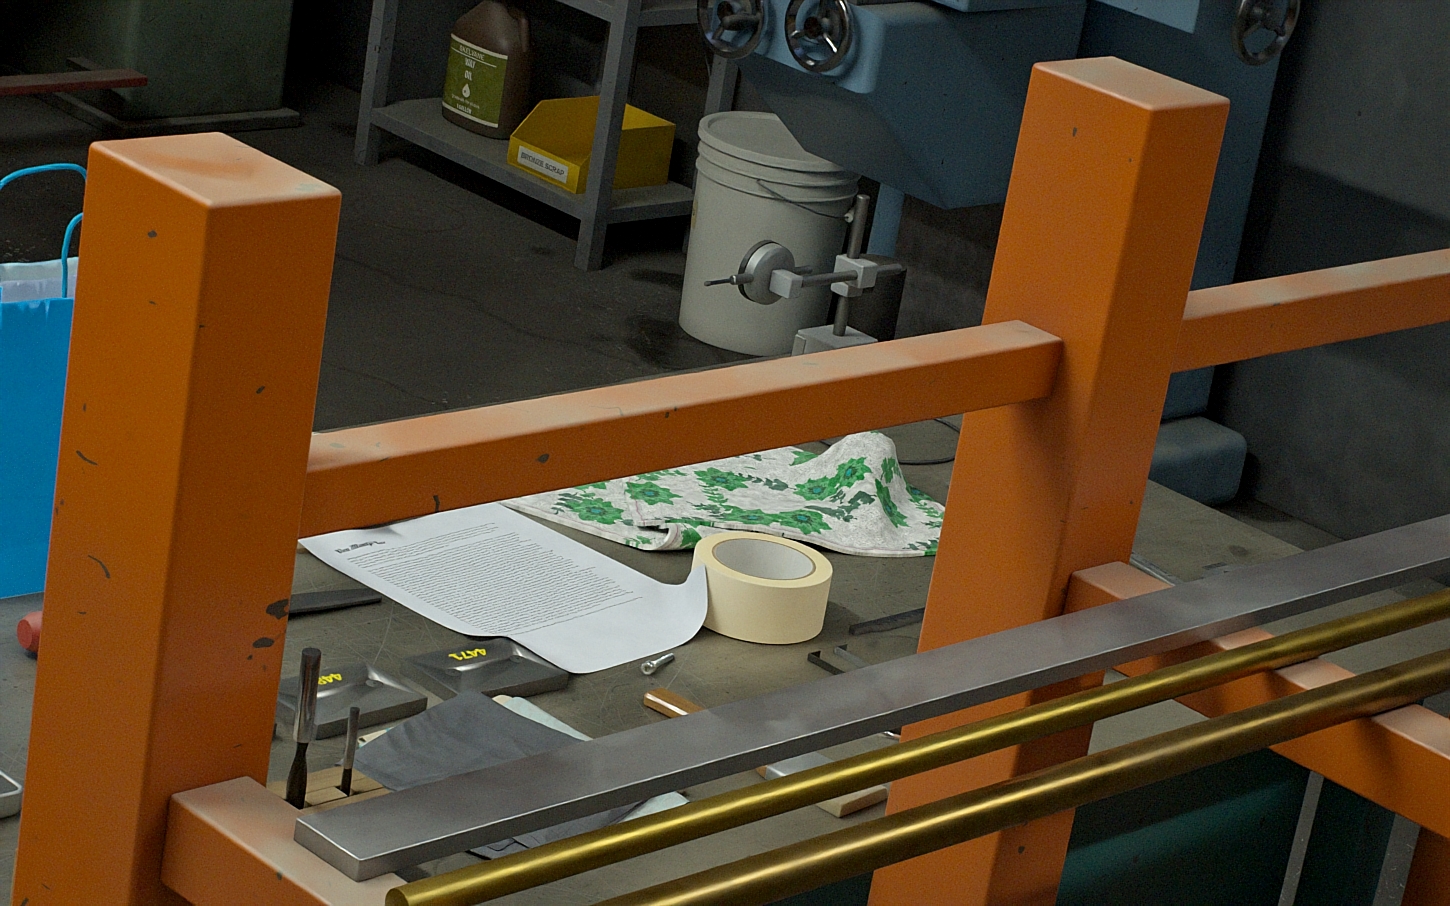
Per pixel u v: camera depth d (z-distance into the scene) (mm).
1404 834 4736
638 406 1941
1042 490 2222
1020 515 2238
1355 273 2447
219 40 6945
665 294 6477
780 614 2654
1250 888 2983
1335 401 5781
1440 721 2099
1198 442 5760
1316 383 5803
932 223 5627
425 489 1835
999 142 5294
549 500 2860
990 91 5234
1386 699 2080
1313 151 5744
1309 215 5767
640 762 1832
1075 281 2180
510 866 1687
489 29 6791
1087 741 2322
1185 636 2140
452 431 1855
